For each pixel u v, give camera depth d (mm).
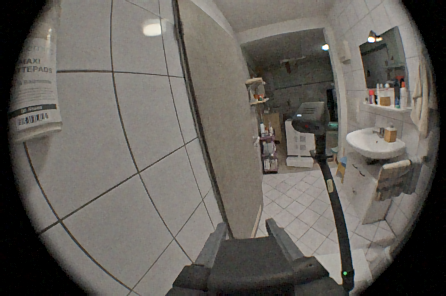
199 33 586
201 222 456
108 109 223
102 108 210
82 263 85
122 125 254
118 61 245
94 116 193
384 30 471
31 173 69
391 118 648
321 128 243
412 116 388
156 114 355
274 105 5521
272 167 2230
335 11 1022
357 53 956
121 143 245
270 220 135
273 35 1654
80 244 102
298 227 1030
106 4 184
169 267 254
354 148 843
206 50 635
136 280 155
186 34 489
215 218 559
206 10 809
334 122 3142
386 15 379
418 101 318
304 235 913
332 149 1909
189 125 499
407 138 466
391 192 423
